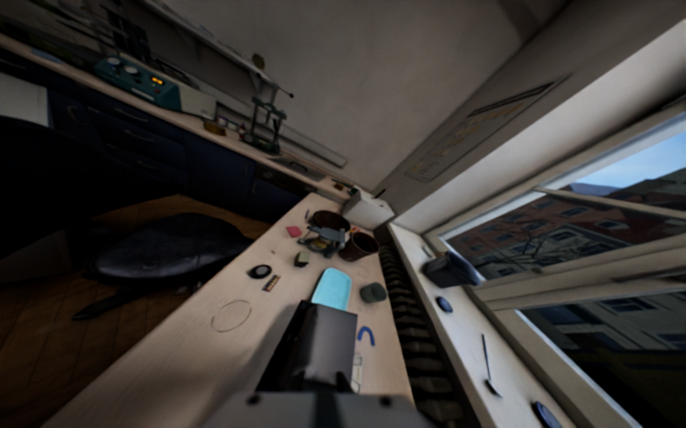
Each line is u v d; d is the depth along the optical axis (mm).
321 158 1505
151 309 650
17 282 550
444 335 355
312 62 1009
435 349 460
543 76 625
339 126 1286
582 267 403
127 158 1013
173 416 187
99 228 468
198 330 258
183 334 246
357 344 363
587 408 299
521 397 299
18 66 681
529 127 534
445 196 775
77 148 351
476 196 766
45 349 474
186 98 938
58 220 345
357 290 510
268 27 908
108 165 403
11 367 430
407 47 941
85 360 489
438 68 1003
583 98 470
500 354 379
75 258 669
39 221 316
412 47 941
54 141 321
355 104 1168
